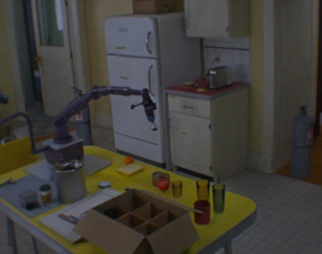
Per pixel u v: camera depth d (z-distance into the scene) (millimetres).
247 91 4161
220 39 4248
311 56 4429
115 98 4556
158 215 1815
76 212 2103
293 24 4023
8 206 2239
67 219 2040
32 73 7579
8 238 3158
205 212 1955
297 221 3319
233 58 4200
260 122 4186
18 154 3077
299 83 4330
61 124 2583
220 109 3878
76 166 2291
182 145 4170
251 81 4132
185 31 4201
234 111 4053
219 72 3889
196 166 4099
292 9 3962
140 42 4050
